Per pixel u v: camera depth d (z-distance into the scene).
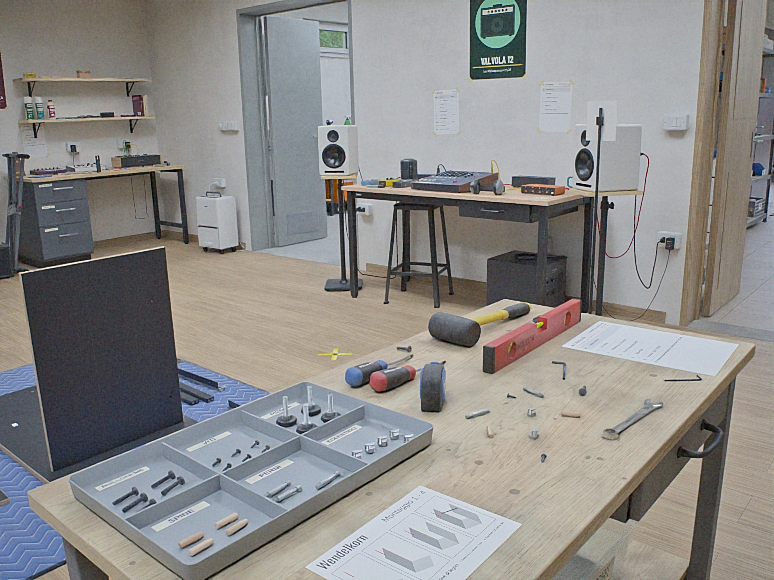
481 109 4.487
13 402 2.968
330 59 8.749
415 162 4.575
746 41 3.836
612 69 3.869
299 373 3.334
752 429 2.627
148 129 6.984
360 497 0.860
